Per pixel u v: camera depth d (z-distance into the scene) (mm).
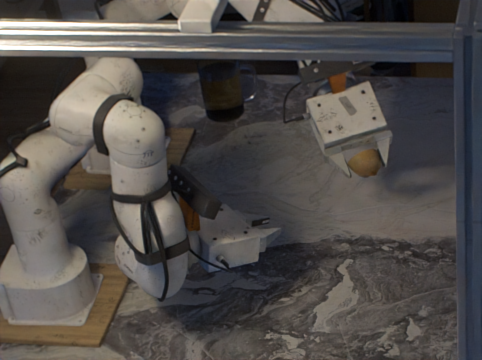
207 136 2434
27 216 1911
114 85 1772
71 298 2012
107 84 1764
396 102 2474
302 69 2016
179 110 2513
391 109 2456
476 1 1335
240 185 2302
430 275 2069
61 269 1998
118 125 1711
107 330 2022
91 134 1739
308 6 2045
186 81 2595
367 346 1952
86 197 2311
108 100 1725
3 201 1902
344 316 2009
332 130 2076
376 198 2241
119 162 1745
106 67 1783
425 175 2282
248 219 2011
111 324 2037
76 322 2023
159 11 2263
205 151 2395
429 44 1279
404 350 1939
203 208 1849
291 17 2061
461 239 1444
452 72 3807
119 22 1346
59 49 1354
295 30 1313
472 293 1506
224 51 1323
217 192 2291
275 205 2248
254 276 2102
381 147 2083
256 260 1968
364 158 2058
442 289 2041
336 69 2024
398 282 2062
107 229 2232
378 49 1299
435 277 2065
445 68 3796
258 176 2319
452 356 1921
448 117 2420
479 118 1330
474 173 1379
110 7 2226
